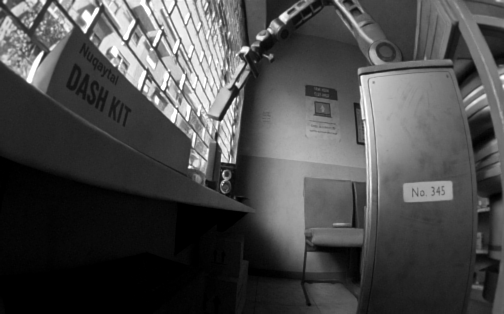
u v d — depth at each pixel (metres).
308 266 1.717
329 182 1.705
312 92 2.046
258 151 1.947
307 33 2.203
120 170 0.087
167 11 0.409
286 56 2.157
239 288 0.842
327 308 1.053
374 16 1.637
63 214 0.202
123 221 0.391
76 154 0.054
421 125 0.203
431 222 0.174
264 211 1.836
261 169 1.912
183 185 0.177
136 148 0.154
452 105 0.168
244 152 1.952
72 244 0.218
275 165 1.914
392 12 1.469
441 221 0.164
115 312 0.154
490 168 0.171
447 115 0.174
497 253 0.132
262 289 1.384
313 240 1.136
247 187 1.886
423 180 0.192
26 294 0.063
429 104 0.195
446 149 0.172
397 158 0.222
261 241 1.785
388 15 1.534
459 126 0.159
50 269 0.152
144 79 0.380
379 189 0.233
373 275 0.213
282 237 1.783
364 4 1.543
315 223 1.593
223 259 0.853
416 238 0.185
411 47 1.790
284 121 1.995
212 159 0.570
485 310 0.308
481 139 0.209
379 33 0.444
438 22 0.191
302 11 0.679
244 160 1.937
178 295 0.276
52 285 0.116
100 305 0.150
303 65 2.123
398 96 0.231
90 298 0.150
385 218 0.220
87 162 0.061
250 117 2.020
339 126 1.960
